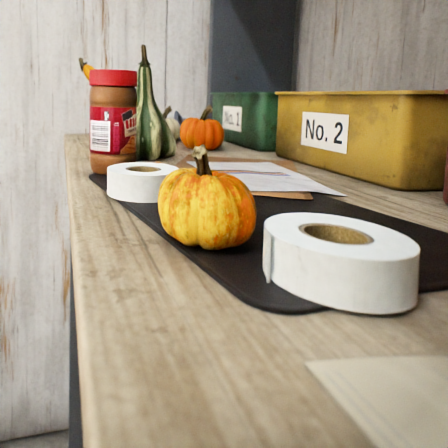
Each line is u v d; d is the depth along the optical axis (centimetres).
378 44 101.4
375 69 102.3
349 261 23.7
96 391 17.4
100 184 54.3
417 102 55.2
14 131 134.5
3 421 143.2
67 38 135.1
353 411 16.7
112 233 36.4
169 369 18.8
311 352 20.5
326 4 120.2
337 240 29.7
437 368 19.9
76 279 28.3
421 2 90.8
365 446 15.5
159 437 15.3
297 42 134.0
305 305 24.3
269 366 19.3
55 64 135.1
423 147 56.1
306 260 24.8
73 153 83.9
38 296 141.4
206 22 144.2
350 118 64.6
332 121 68.5
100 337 21.1
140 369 18.8
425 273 29.8
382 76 100.2
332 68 117.4
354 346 21.2
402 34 95.0
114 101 58.4
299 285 25.3
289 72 132.9
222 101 113.6
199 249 32.3
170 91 143.9
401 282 24.0
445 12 86.0
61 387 146.3
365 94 61.6
